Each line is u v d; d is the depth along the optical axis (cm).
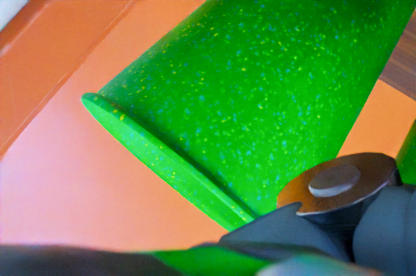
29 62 38.3
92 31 41.4
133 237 61.0
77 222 55.9
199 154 16.5
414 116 87.1
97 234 57.9
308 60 17.9
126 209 59.0
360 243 6.9
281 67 17.6
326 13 18.4
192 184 24.1
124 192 58.1
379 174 7.3
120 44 51.8
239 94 17.2
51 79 40.9
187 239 66.1
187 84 17.3
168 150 16.3
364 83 19.4
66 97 50.4
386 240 6.7
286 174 17.6
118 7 42.2
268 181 17.2
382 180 7.1
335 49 18.3
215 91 17.2
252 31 18.0
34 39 37.5
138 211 60.1
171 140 16.6
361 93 19.4
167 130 16.7
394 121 84.1
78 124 52.1
